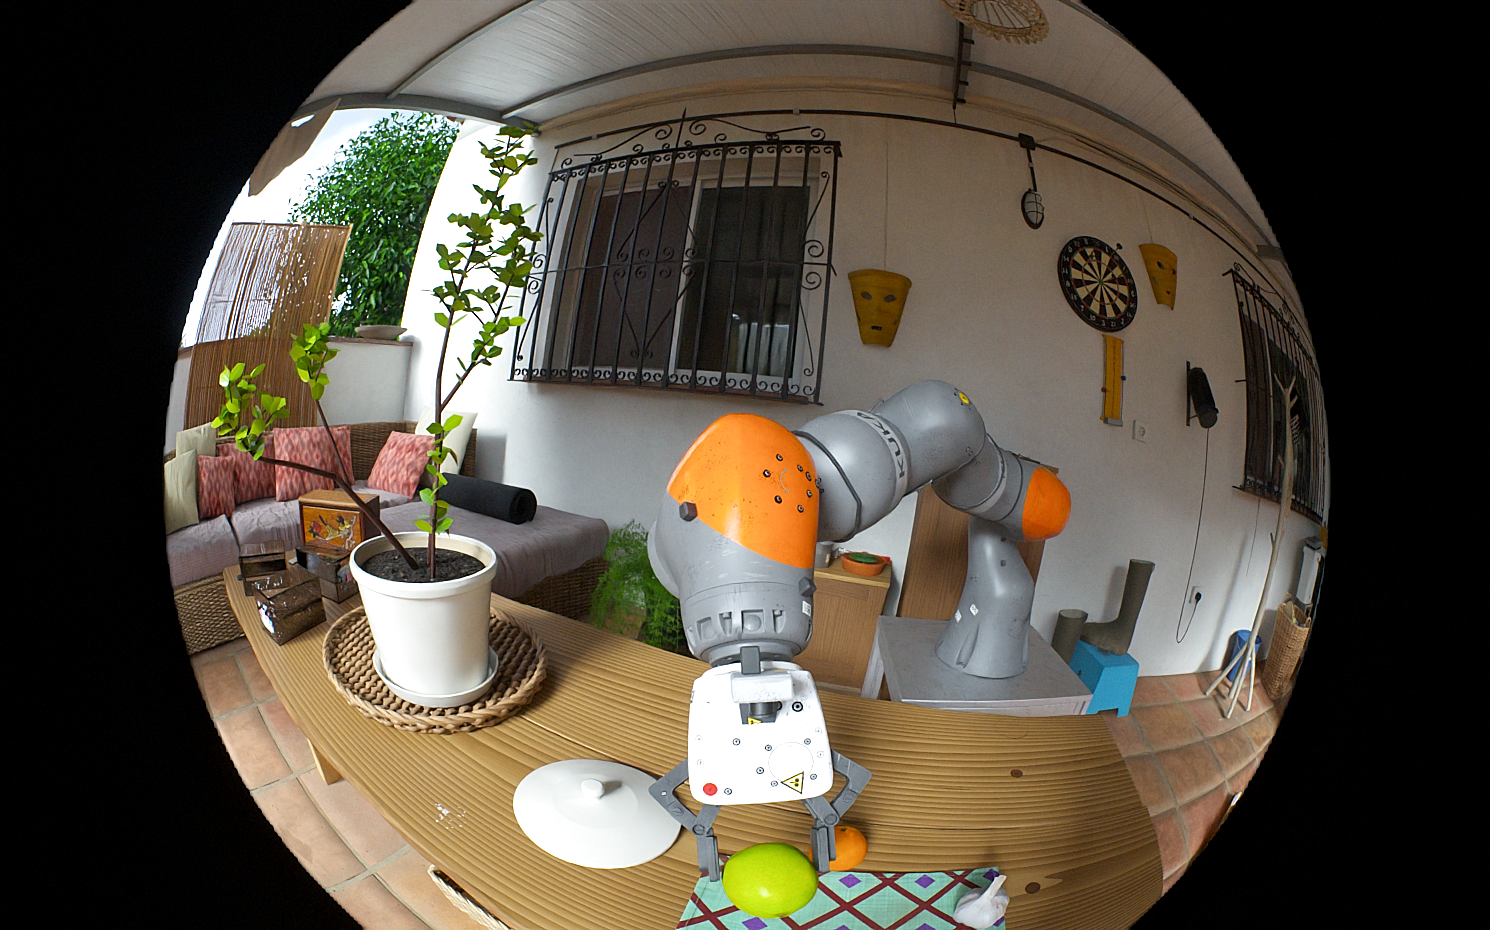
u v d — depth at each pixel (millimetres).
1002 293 1802
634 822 421
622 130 2175
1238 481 1431
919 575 1626
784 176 2165
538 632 874
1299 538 1110
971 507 818
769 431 427
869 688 1263
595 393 2375
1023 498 837
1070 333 1727
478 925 478
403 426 2624
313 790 560
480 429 2628
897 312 1890
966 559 1582
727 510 384
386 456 2178
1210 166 735
